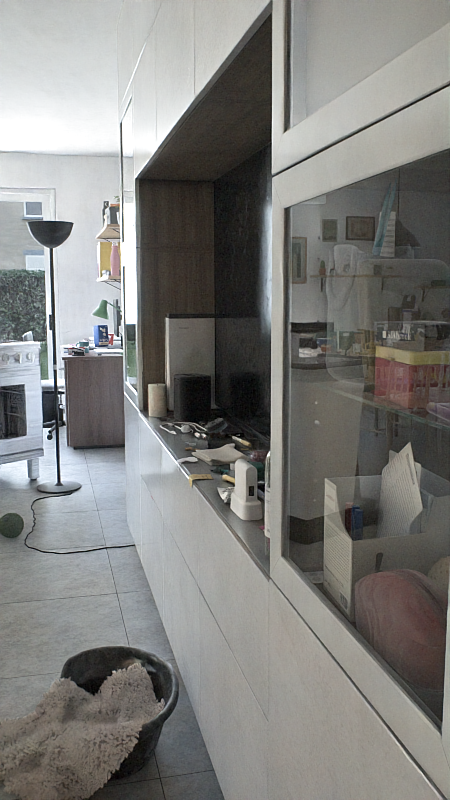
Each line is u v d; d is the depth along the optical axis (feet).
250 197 7.373
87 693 6.865
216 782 6.096
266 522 4.230
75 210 24.247
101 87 16.119
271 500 3.896
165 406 9.238
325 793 3.230
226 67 4.717
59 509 13.883
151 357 9.627
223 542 5.052
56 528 12.756
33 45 13.353
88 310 24.773
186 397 8.682
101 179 24.307
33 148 22.851
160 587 8.236
